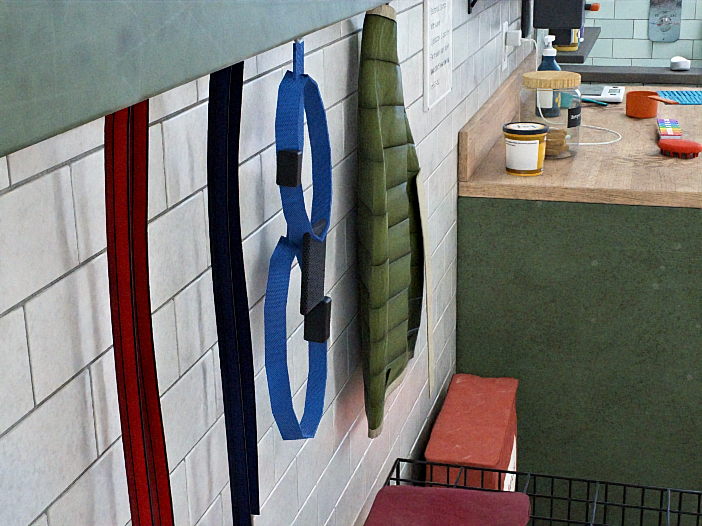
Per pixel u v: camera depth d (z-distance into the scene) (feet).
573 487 7.922
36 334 2.503
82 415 2.730
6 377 2.397
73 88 0.408
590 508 7.936
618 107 9.861
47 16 0.388
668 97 10.204
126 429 2.768
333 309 4.803
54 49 0.394
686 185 7.264
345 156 4.842
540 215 7.406
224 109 3.113
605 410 7.690
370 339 4.818
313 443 4.641
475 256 7.607
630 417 7.658
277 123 3.626
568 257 7.440
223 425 3.644
